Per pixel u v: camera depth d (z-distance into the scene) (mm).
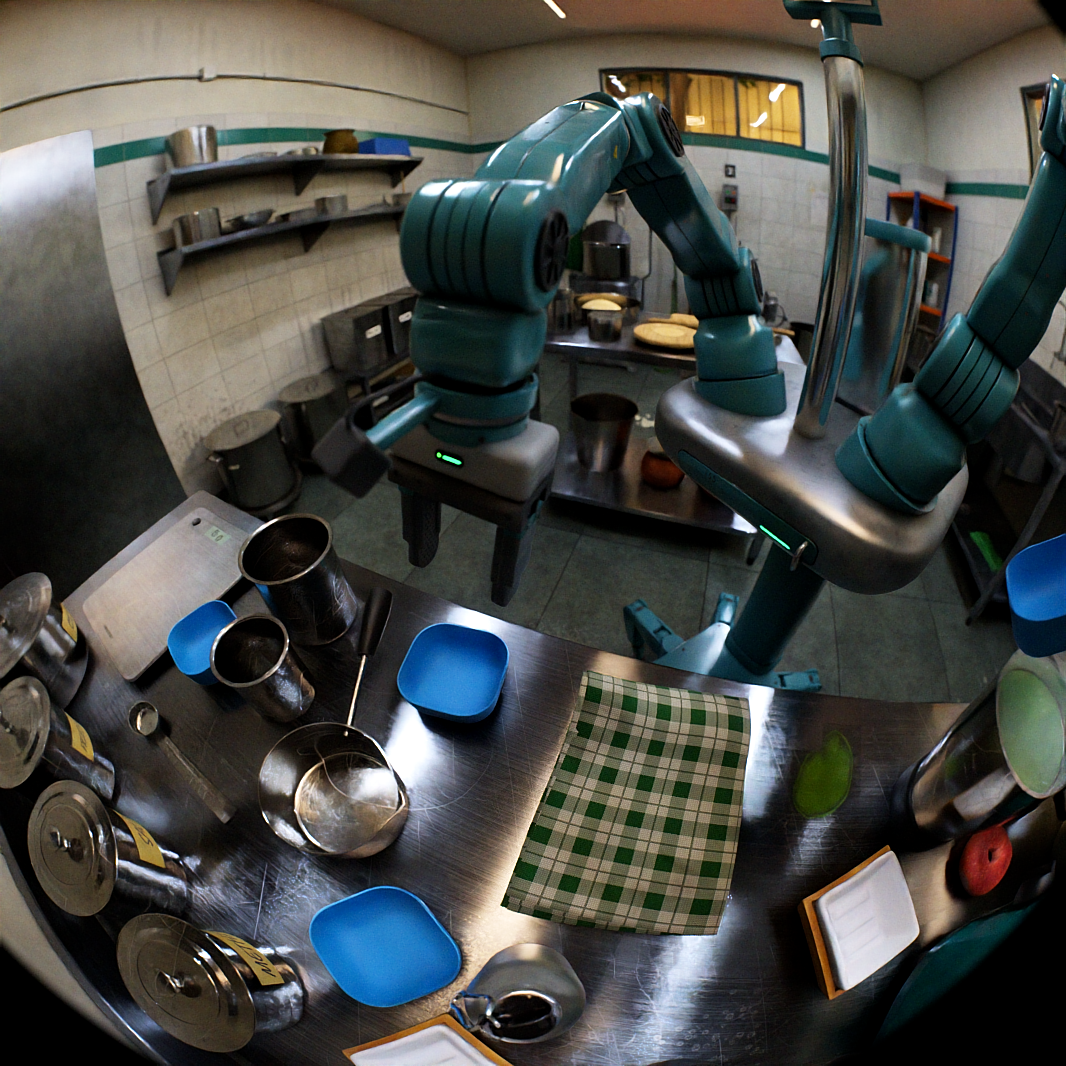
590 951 167
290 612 409
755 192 2770
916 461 319
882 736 261
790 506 425
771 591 823
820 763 265
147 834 185
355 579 540
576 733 339
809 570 717
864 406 546
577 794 291
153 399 1621
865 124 271
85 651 373
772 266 3025
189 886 175
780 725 315
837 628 1210
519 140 219
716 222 437
